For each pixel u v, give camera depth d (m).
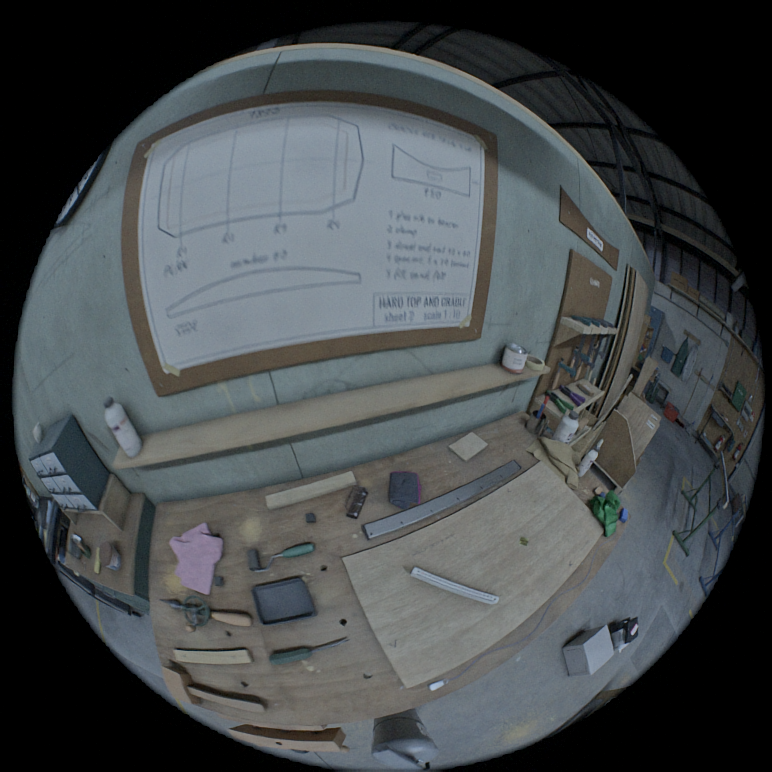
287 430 0.502
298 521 0.601
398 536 0.584
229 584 0.391
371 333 0.564
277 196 0.308
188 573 0.354
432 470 0.786
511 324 0.754
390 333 0.584
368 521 0.622
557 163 0.404
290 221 0.350
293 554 0.493
